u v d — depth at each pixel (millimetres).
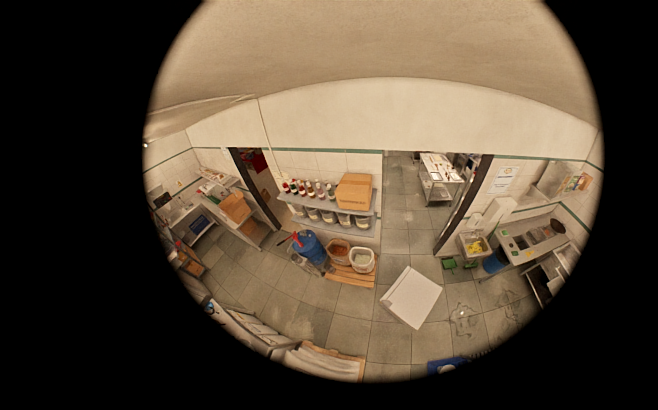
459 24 125
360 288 1365
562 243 584
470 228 1151
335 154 1027
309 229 1764
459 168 4359
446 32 158
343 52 284
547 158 720
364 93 784
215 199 1626
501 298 795
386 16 134
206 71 137
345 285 1397
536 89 309
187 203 1253
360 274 1504
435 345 547
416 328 522
